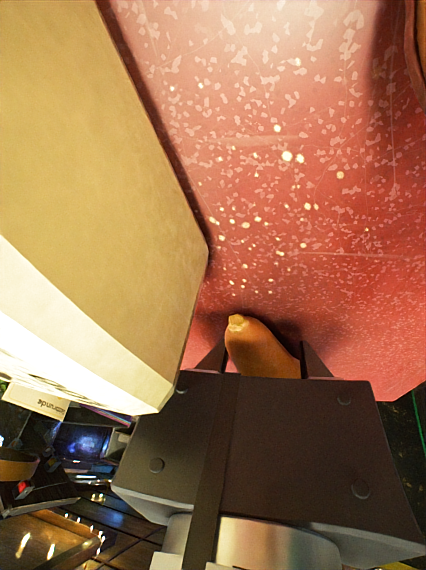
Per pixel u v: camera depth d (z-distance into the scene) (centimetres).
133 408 7.3
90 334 5.2
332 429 9.6
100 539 325.1
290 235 11.5
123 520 482.7
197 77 7.0
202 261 10.9
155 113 8.1
